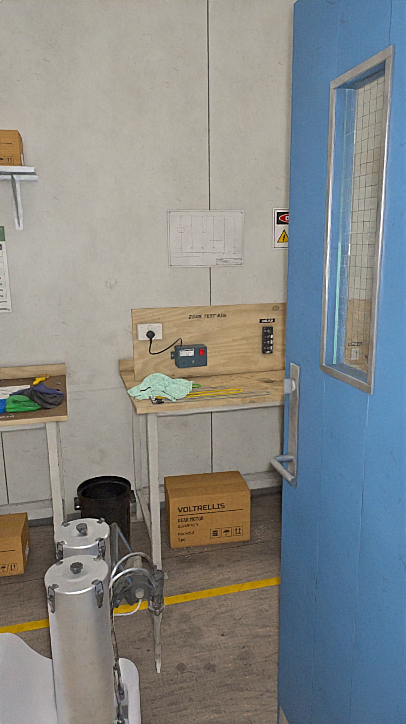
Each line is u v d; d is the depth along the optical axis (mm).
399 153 797
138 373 2599
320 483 1131
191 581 2420
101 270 2708
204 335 2646
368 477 944
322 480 1120
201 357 2581
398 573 875
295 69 1111
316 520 1162
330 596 1121
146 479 3017
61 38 2443
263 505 3111
